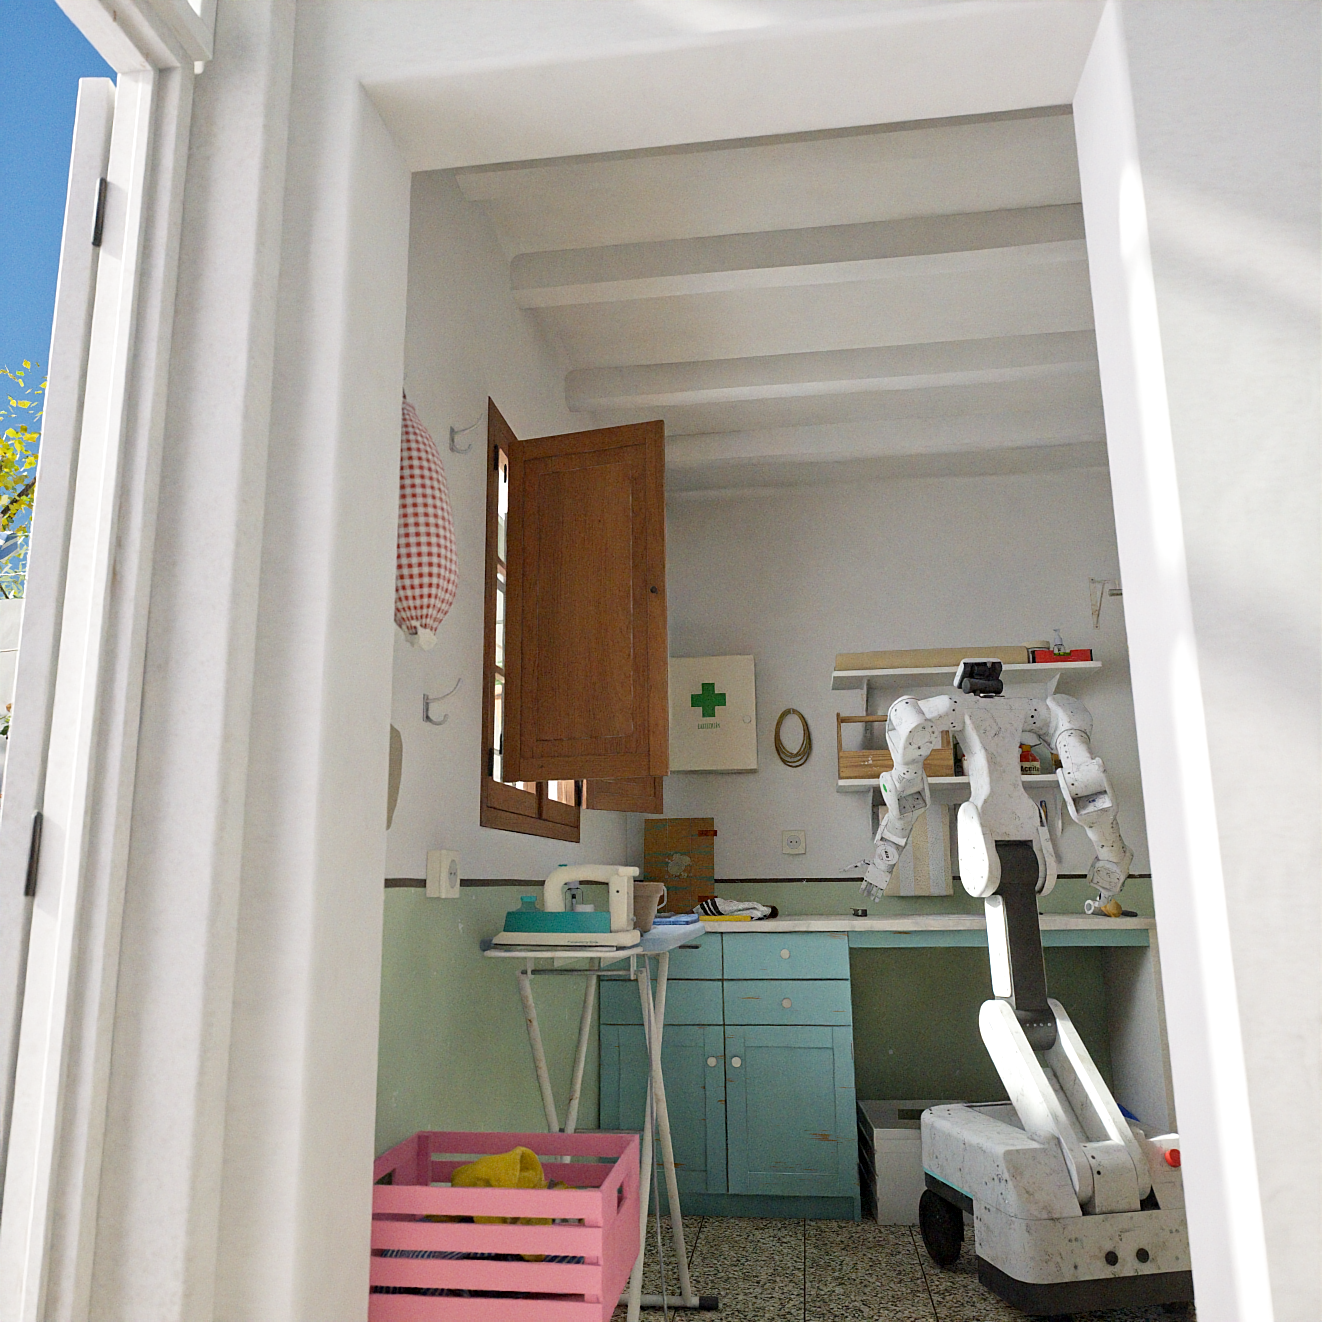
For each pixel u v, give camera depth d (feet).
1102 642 13.111
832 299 9.505
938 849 12.679
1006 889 9.623
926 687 13.301
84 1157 3.793
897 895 12.653
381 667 4.844
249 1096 4.024
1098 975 12.384
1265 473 3.964
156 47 4.571
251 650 4.352
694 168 7.270
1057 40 4.684
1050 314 9.815
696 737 13.084
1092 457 13.145
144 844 4.107
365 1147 4.467
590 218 8.313
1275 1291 3.450
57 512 4.321
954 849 12.873
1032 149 7.581
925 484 13.800
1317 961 3.624
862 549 13.751
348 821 4.434
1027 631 13.263
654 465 7.772
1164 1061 10.414
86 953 3.940
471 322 7.607
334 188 4.768
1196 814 3.824
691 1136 10.831
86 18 4.414
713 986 11.063
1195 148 4.254
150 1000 3.980
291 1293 3.864
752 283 8.673
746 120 5.152
